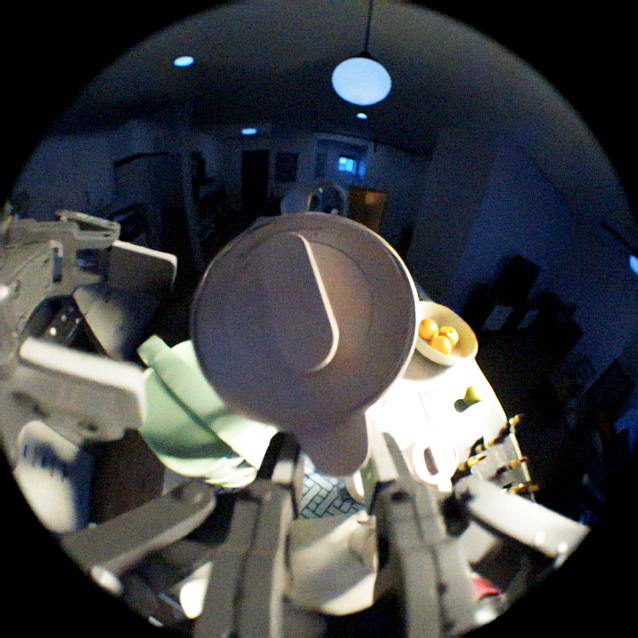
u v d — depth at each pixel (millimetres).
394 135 2586
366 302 71
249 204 5583
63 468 314
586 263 1287
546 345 2281
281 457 58
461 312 2468
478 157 1209
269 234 82
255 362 67
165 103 842
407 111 1374
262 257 68
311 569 190
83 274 53
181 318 1890
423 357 598
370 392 62
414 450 253
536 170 954
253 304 73
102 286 936
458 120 1080
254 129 3064
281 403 63
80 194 588
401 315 69
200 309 74
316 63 669
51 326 460
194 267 2503
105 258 59
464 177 1516
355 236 79
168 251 1760
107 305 1048
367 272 74
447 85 556
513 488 230
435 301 2418
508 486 253
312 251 78
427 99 918
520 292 2037
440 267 2261
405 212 3722
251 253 79
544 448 977
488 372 1742
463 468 322
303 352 58
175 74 418
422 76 571
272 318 61
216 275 78
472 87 424
